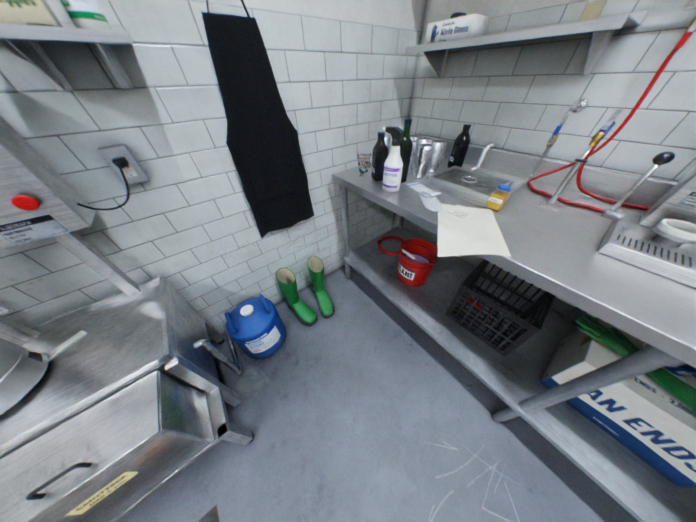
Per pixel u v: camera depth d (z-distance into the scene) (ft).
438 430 3.221
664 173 2.433
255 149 2.906
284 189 3.434
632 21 1.969
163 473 2.129
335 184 4.338
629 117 2.353
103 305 2.760
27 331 2.362
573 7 2.437
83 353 2.288
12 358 1.904
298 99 3.068
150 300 2.829
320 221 4.614
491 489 2.750
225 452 3.085
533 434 3.159
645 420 2.159
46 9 1.398
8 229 1.727
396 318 4.733
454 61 3.566
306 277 5.317
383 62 3.606
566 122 2.861
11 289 2.260
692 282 1.604
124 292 2.679
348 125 3.813
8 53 1.617
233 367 3.348
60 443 1.714
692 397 2.041
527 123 3.176
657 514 2.054
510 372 3.062
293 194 3.680
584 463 2.333
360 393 3.623
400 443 3.116
